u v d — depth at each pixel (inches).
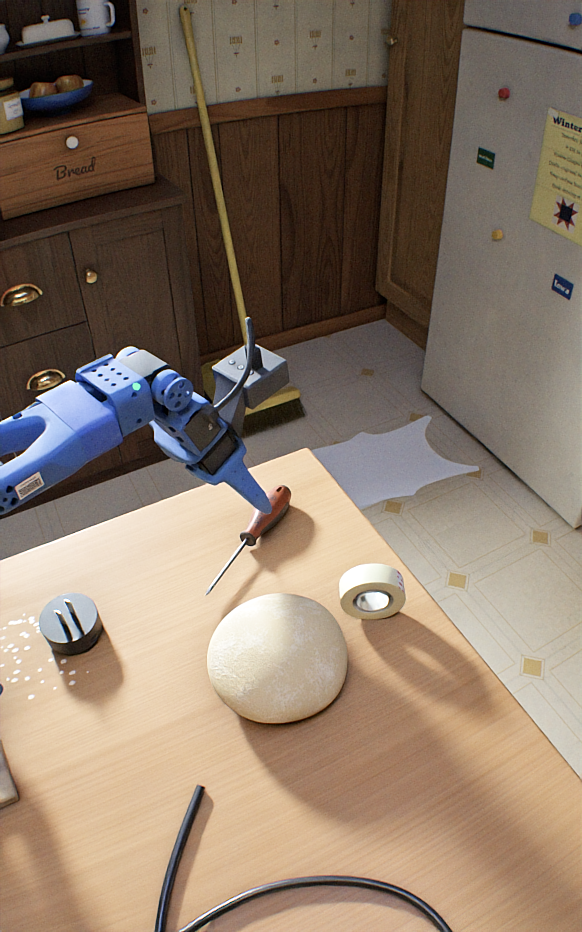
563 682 56.58
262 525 23.89
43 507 73.48
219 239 80.63
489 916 14.71
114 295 61.03
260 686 17.90
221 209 69.40
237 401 18.66
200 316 86.79
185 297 64.76
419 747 18.38
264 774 17.85
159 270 61.70
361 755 18.25
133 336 65.02
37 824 16.52
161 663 20.53
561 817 16.56
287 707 17.96
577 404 61.35
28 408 15.98
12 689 19.68
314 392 88.74
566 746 52.03
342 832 16.59
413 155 77.44
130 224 56.84
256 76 68.49
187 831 16.40
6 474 14.06
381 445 80.37
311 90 72.72
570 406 62.34
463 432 82.41
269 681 17.93
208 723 19.02
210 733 18.79
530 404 67.71
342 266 92.84
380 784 17.59
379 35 71.38
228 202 77.81
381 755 18.23
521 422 70.09
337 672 18.95
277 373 18.84
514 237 60.70
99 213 54.50
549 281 58.81
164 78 63.86
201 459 19.28
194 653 20.81
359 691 19.78
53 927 14.42
